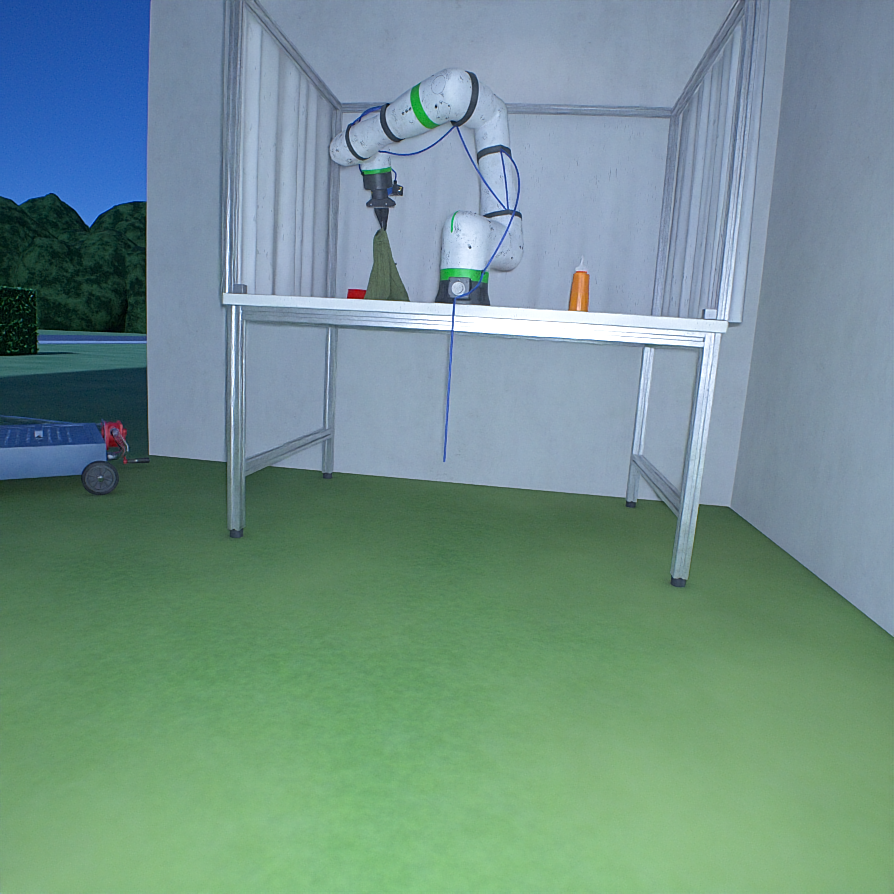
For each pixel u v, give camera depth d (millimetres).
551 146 2308
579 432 2572
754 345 2408
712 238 1730
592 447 2575
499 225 1645
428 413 2641
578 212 2321
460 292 1525
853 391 1648
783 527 2020
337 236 2463
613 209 2306
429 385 2621
